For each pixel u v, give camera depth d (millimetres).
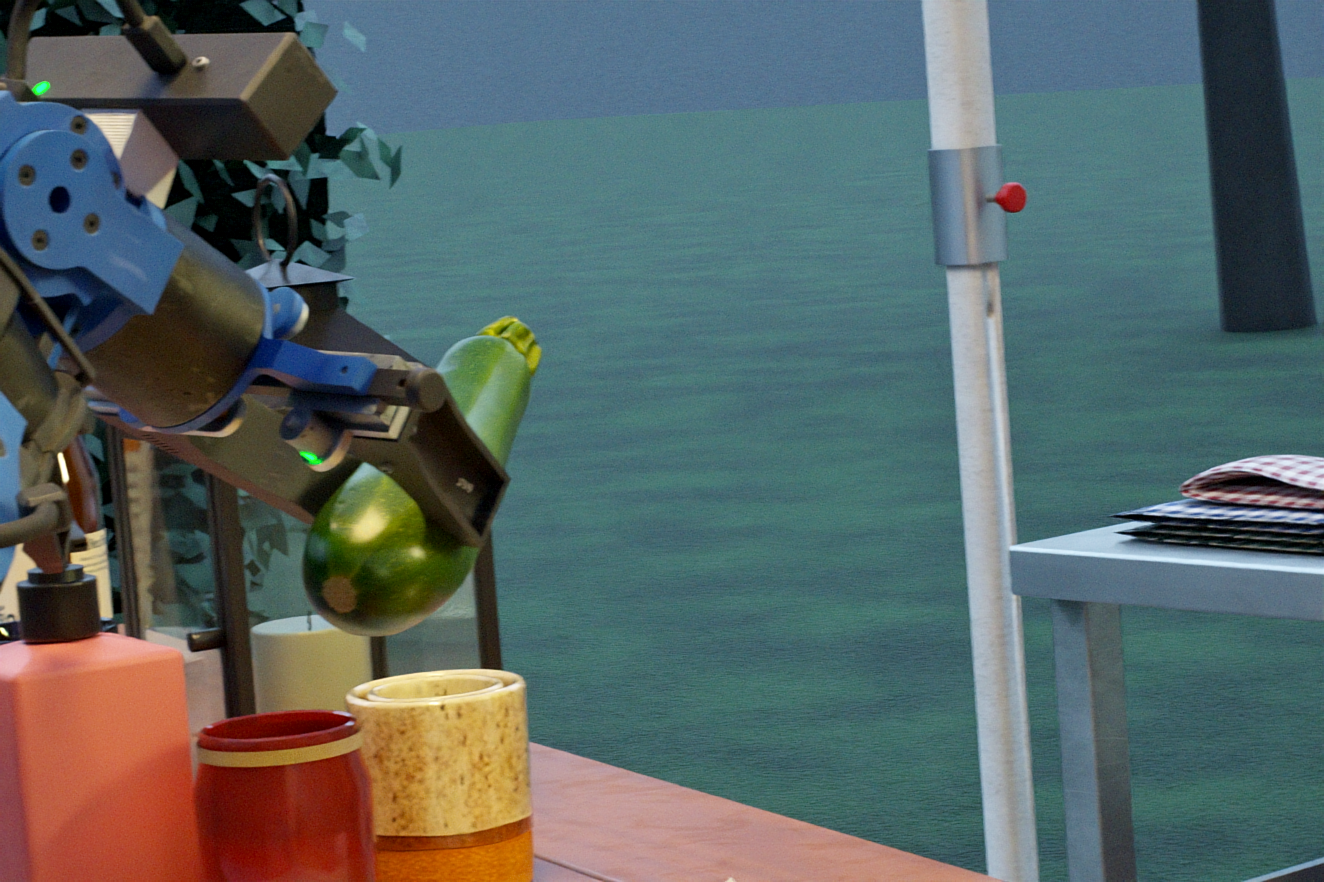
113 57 1128
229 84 1079
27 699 1522
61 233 1060
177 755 1558
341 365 1109
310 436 1112
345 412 1110
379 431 1109
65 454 2166
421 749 1594
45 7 6157
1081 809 2962
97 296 1096
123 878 1548
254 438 1214
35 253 1054
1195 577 2795
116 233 1075
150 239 1084
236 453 1210
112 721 1542
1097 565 2872
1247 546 2818
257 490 1218
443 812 1597
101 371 1105
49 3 6173
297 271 1810
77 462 2170
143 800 1551
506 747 1608
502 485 1186
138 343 1098
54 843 1531
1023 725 3250
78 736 1535
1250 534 2826
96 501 2181
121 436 1838
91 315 1093
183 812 1560
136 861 1551
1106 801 2953
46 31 6189
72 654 1545
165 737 1555
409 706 1592
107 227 1072
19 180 1049
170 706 1555
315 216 6392
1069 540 2951
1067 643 2952
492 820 1605
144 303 1084
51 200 1068
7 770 1534
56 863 1532
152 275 1085
